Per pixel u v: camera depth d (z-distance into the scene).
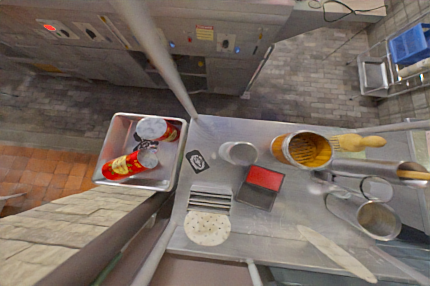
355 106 1.310
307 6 0.499
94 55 0.853
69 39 0.739
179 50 0.736
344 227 0.258
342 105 1.315
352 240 0.253
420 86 1.006
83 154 1.211
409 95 1.097
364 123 1.270
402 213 0.360
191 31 0.606
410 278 0.191
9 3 0.554
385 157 0.413
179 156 0.297
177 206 0.268
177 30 0.609
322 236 0.238
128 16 0.070
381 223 0.219
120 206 0.341
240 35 0.601
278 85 1.371
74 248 0.208
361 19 0.508
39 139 1.246
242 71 0.862
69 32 0.672
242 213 0.264
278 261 0.197
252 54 0.710
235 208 0.267
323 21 0.582
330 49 1.474
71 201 0.346
